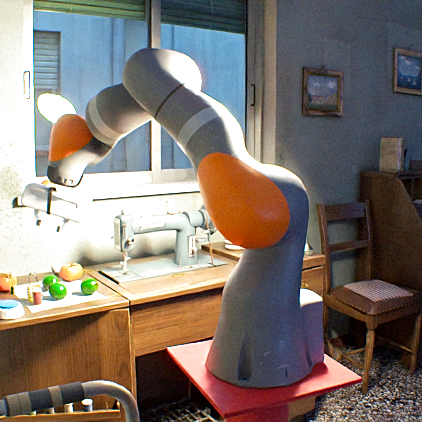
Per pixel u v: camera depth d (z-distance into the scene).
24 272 1.833
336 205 2.700
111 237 1.870
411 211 2.594
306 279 1.981
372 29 2.772
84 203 1.466
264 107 2.491
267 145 2.501
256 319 1.023
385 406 2.280
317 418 2.201
